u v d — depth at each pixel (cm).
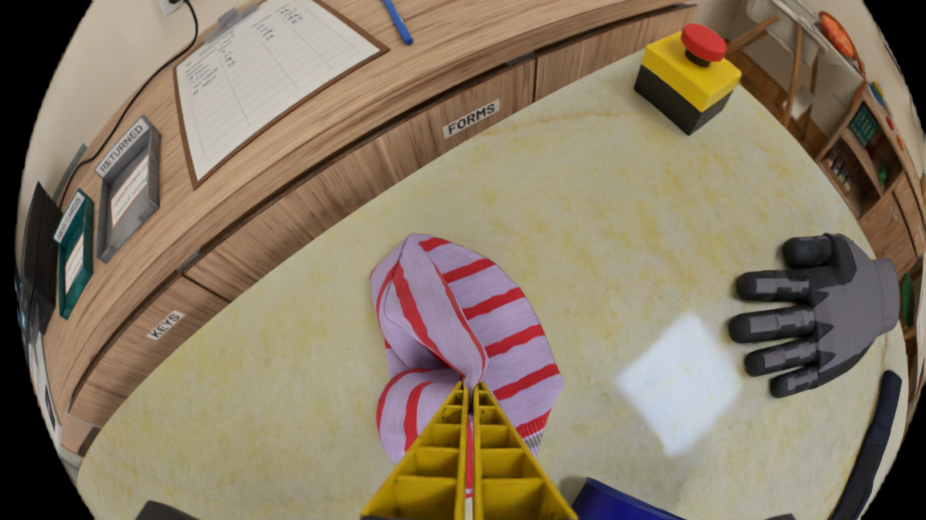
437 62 31.8
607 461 20.4
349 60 32.5
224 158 29.3
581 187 27.5
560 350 23.2
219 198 27.9
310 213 38.1
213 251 32.5
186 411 22.4
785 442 18.9
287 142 29.5
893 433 13.7
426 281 21.3
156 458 20.6
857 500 11.6
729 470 19.0
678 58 25.6
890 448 12.6
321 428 22.0
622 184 27.4
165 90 36.9
